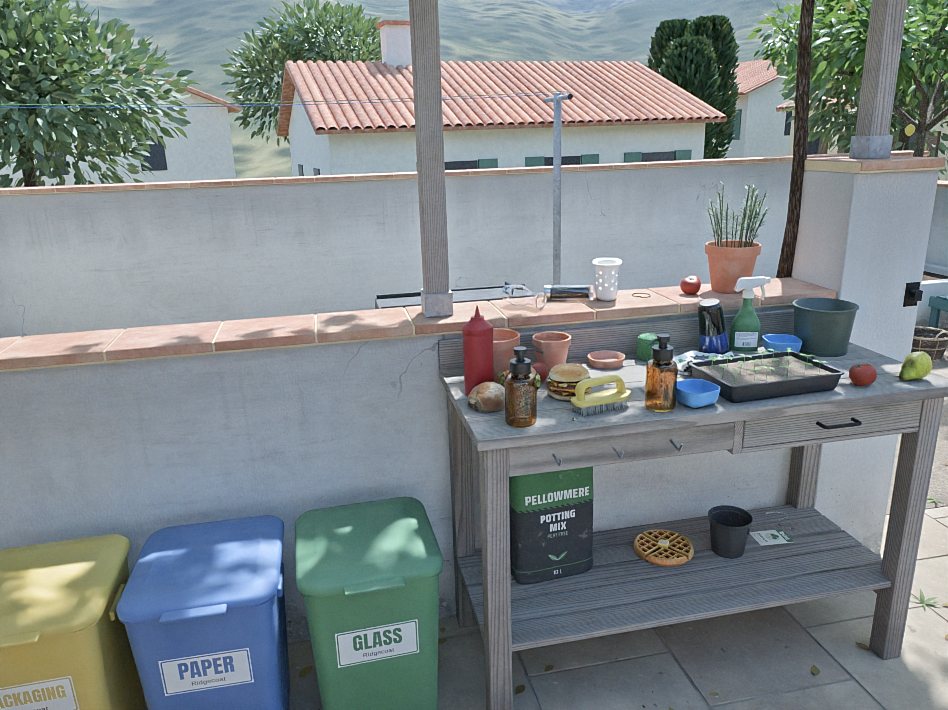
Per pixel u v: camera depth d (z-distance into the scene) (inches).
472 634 89.95
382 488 86.42
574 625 75.39
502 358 76.49
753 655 84.96
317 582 66.19
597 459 68.34
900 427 74.70
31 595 65.29
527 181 211.20
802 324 83.69
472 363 72.56
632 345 86.56
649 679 81.75
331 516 77.09
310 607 66.82
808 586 80.58
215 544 72.49
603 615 76.80
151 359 76.67
